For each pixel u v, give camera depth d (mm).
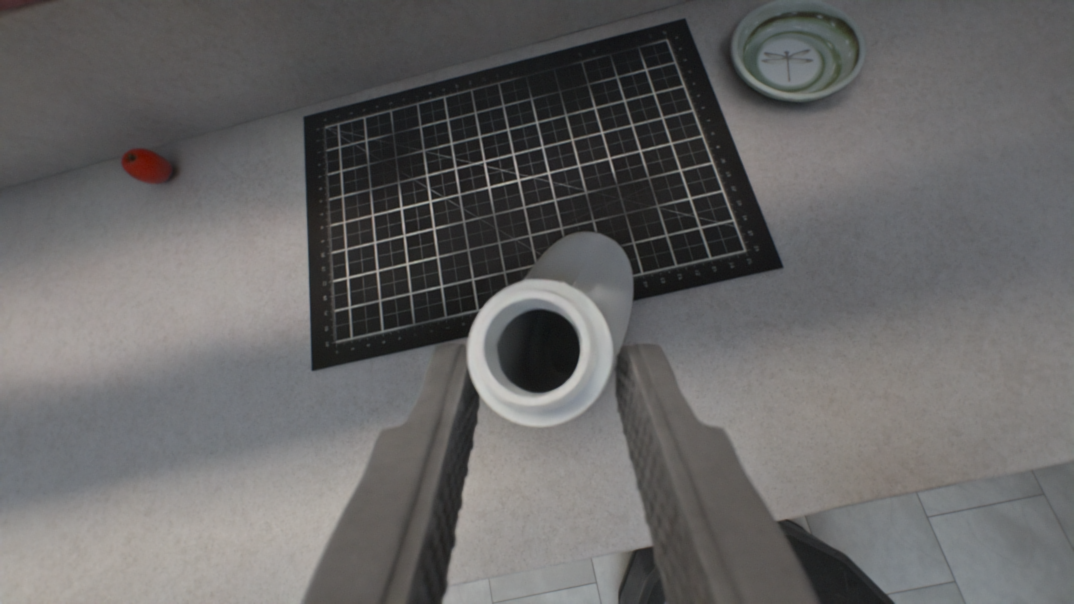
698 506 64
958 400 234
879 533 980
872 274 258
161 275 321
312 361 284
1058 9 292
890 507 991
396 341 281
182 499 272
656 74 314
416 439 75
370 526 60
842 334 251
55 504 281
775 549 58
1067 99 274
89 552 269
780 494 232
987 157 269
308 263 306
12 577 271
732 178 284
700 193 284
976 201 263
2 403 307
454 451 78
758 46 302
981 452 226
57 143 332
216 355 297
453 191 307
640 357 101
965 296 248
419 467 70
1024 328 240
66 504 280
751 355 254
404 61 328
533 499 246
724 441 76
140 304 316
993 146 271
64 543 273
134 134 340
